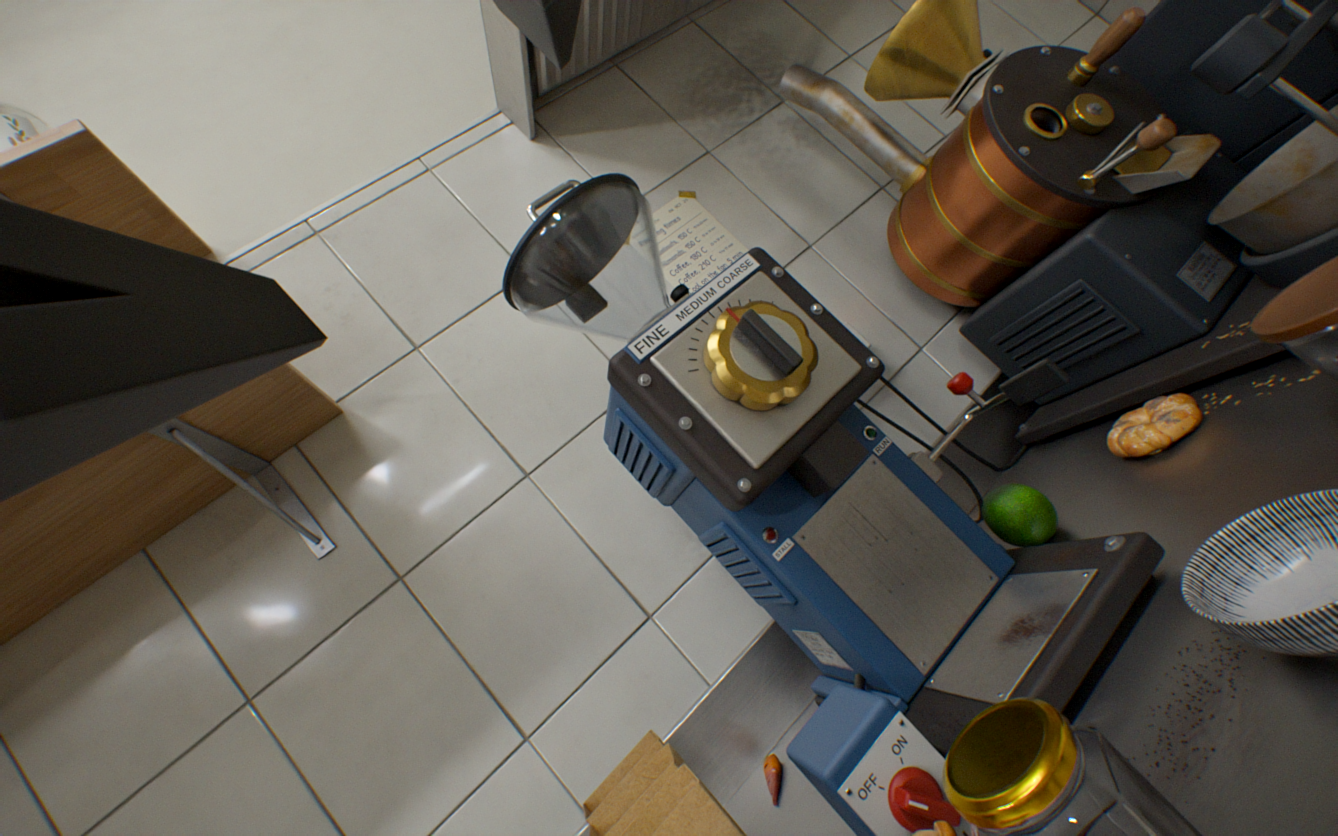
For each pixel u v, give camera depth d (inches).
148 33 38.89
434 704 27.85
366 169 37.42
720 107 42.98
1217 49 23.04
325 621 28.46
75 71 37.20
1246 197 27.02
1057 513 25.85
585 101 41.58
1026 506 22.97
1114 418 29.34
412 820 26.21
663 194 39.67
